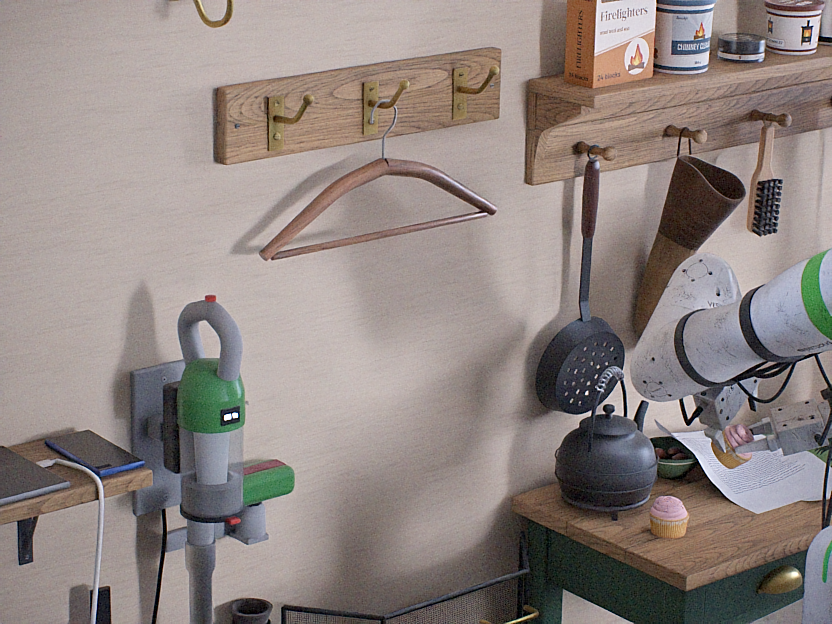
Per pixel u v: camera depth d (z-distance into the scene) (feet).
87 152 10.682
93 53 10.572
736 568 12.160
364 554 12.375
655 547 12.262
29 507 10.202
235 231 11.318
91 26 10.530
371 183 11.776
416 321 12.196
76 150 10.642
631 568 12.366
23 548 10.986
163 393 11.055
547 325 12.804
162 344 11.213
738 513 12.716
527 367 12.788
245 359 11.551
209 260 11.264
